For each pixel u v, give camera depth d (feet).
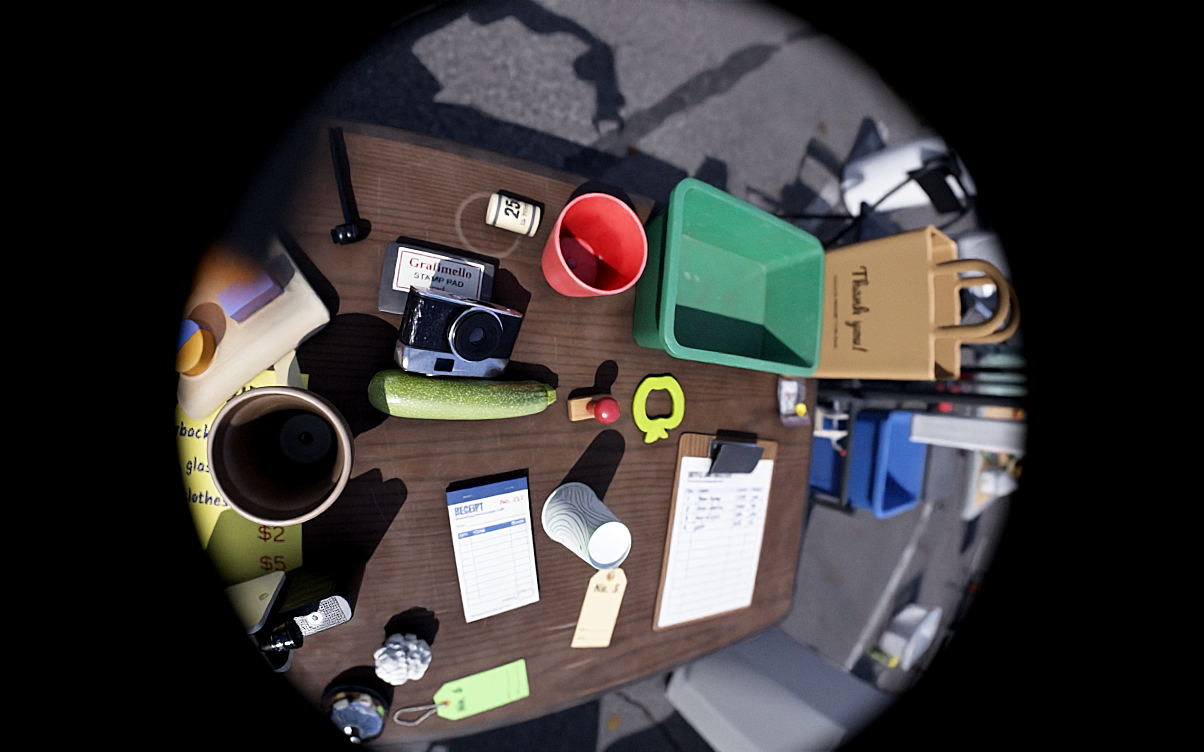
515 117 3.725
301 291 1.071
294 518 0.887
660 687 5.078
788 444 2.259
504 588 1.453
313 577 1.039
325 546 1.185
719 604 2.049
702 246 1.845
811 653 4.939
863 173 6.042
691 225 1.684
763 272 2.057
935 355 1.724
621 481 1.718
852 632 7.686
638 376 1.731
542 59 3.803
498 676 1.489
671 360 1.813
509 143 3.720
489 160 1.370
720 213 1.566
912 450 3.972
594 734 4.607
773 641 5.034
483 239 1.382
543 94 3.843
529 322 1.482
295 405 1.041
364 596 1.247
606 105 4.199
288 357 1.113
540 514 1.546
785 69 5.706
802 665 4.426
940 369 1.707
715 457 1.965
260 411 0.938
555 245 1.196
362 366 1.222
